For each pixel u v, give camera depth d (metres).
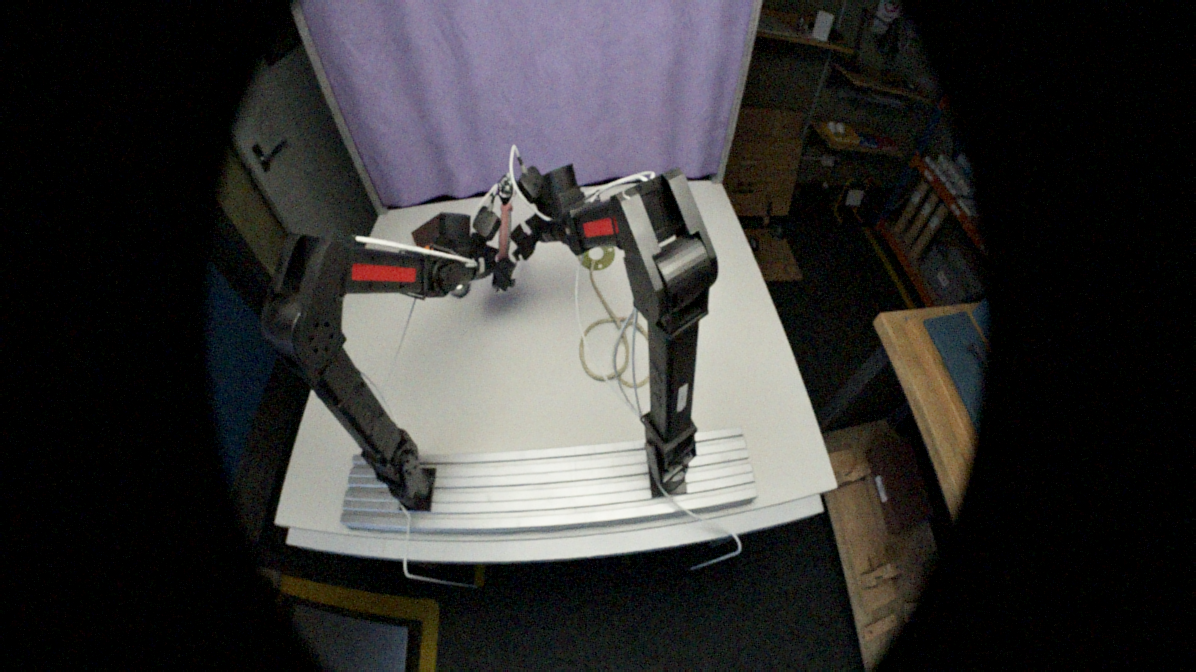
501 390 0.735
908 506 1.061
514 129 0.977
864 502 1.137
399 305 0.869
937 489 1.303
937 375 0.646
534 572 1.263
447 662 1.075
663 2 0.757
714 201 1.072
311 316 0.296
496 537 0.579
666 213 0.361
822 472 0.617
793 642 1.075
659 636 1.133
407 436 0.501
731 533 0.566
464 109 0.918
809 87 1.884
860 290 1.998
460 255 0.594
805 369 1.712
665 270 0.318
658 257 0.326
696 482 0.587
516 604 1.199
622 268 0.920
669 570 1.258
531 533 0.583
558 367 0.764
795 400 0.704
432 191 1.101
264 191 1.129
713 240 0.974
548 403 0.718
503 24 0.775
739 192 2.197
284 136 1.183
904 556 1.021
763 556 1.259
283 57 1.096
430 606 1.179
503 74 0.862
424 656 1.079
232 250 1.089
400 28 0.736
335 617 1.059
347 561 1.241
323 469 0.631
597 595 1.218
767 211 2.274
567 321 0.830
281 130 1.162
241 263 1.144
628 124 1.005
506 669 1.075
